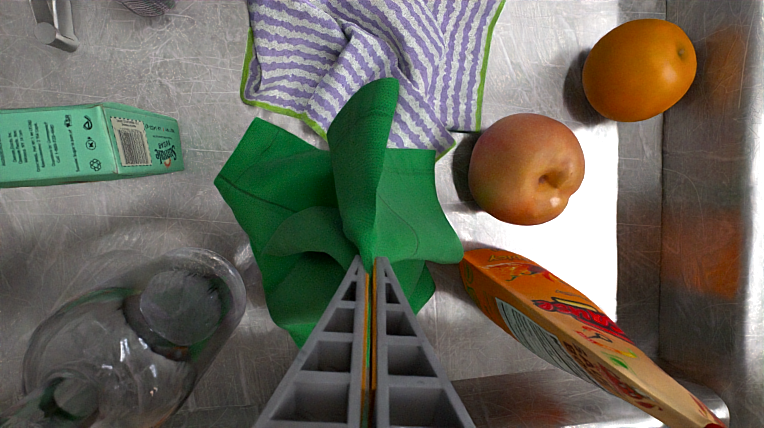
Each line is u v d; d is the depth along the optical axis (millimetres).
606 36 285
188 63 298
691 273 320
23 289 311
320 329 110
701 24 291
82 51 291
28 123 212
